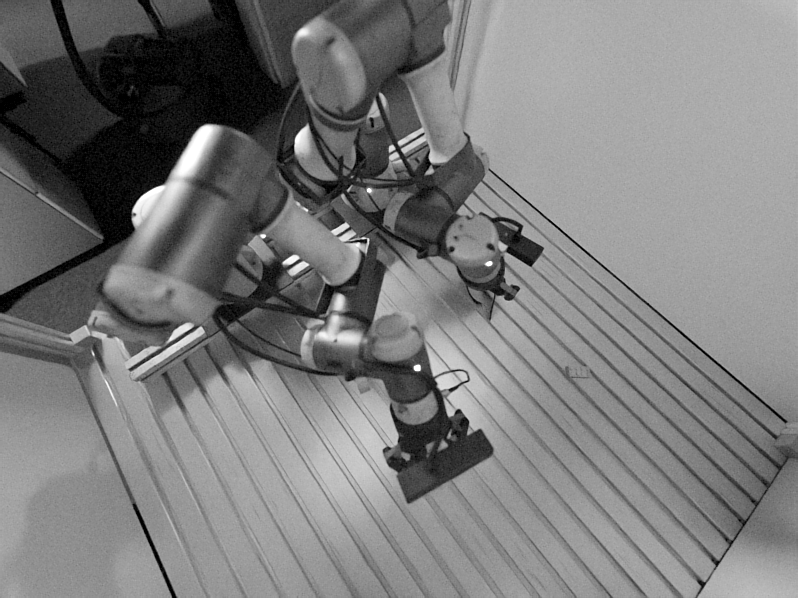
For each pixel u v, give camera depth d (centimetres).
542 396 60.8
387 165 65.0
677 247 57.2
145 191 169.9
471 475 55.5
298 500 54.6
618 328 66.3
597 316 67.2
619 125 53.2
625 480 55.6
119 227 161.0
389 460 46.1
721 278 54.5
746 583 46.4
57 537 40.1
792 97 37.4
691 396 61.3
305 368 44.7
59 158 175.6
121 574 44.0
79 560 40.6
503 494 54.5
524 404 60.1
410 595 49.1
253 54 215.2
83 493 46.8
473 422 58.8
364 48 29.5
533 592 50.4
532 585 49.8
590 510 53.8
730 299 55.3
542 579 50.1
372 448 56.8
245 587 50.0
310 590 49.1
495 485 54.9
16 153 124.2
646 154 52.5
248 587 49.1
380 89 204.1
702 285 57.6
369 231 68.9
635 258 64.8
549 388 62.5
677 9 40.5
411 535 52.0
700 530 53.0
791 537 47.1
